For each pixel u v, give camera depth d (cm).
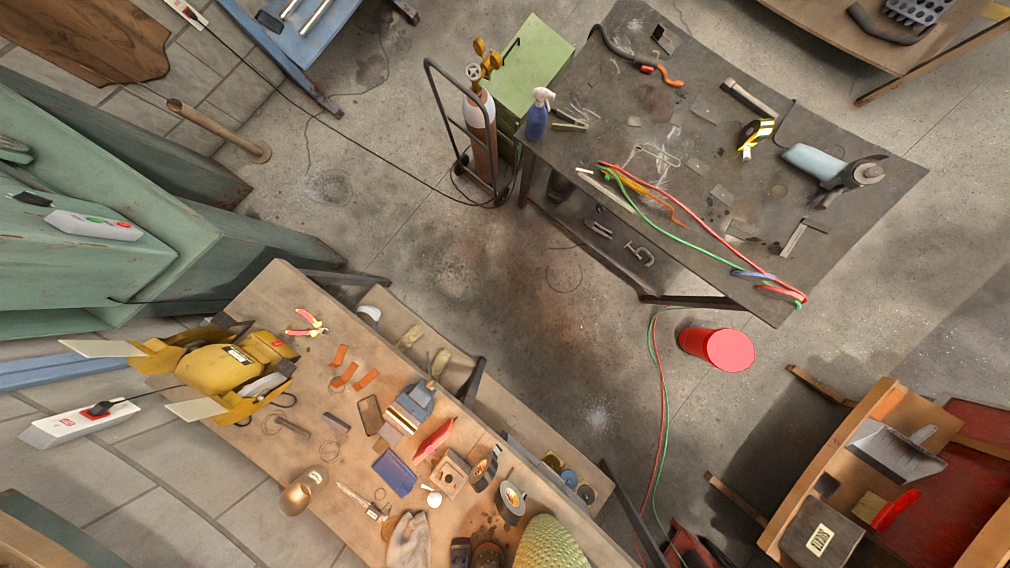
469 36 199.0
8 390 84.6
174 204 108.9
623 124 105.4
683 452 178.0
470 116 117.5
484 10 200.1
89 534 70.9
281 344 95.2
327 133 194.6
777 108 105.2
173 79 163.1
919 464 143.9
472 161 185.0
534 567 71.2
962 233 186.8
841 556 127.8
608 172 101.5
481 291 186.0
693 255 101.6
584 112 105.8
